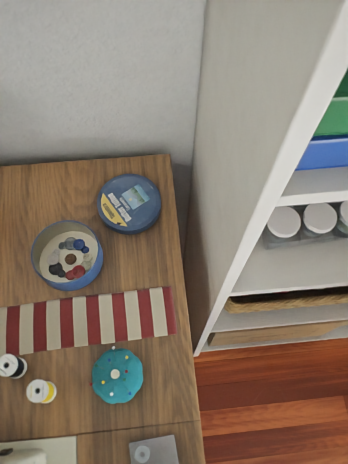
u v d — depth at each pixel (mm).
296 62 229
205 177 641
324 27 191
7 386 589
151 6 504
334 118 298
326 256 653
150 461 555
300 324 1030
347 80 284
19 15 496
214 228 591
